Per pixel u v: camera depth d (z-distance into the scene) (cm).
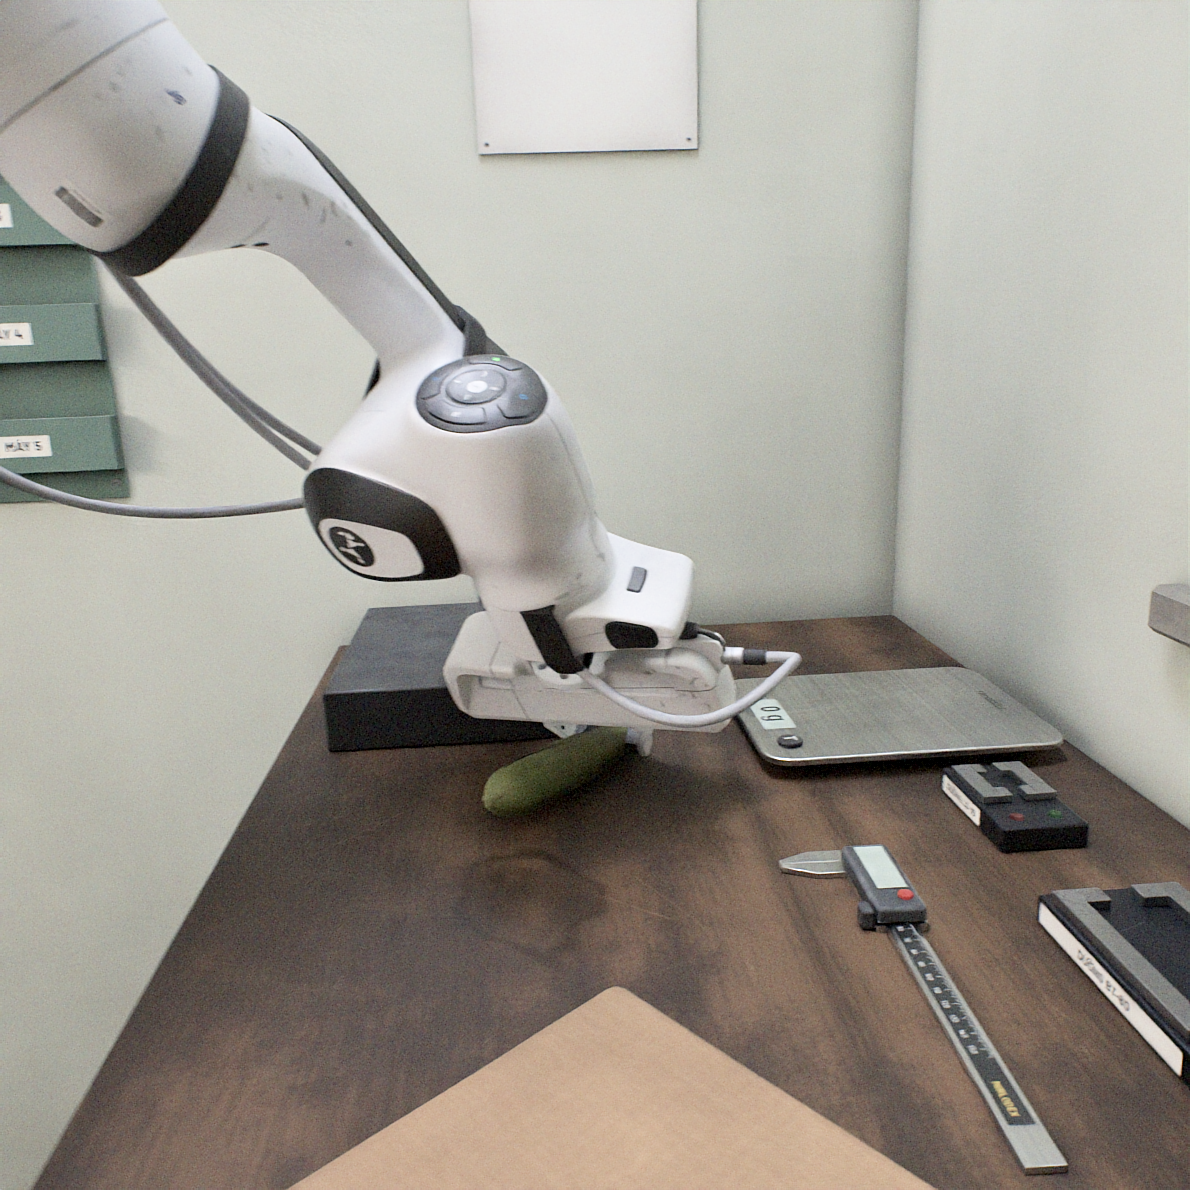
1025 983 47.3
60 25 42.6
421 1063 43.5
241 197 50.0
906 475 103.4
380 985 48.8
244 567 102.8
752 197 97.4
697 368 101.2
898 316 101.4
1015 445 80.4
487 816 65.8
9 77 42.8
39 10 42.1
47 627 102.8
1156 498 62.9
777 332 100.9
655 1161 37.3
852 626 104.7
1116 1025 44.2
